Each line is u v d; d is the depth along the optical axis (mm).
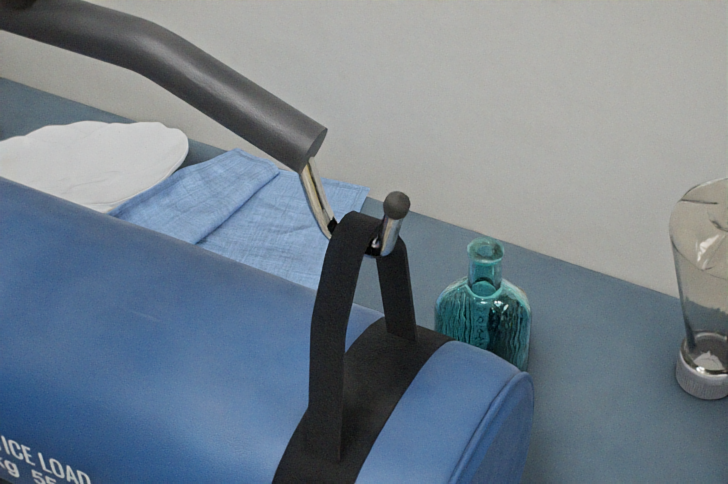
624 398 1045
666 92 1060
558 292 1134
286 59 1244
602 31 1053
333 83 1234
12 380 887
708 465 994
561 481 986
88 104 1433
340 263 741
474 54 1131
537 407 1040
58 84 1436
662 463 996
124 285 918
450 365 861
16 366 888
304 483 807
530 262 1163
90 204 1198
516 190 1208
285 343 874
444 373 852
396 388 840
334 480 803
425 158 1238
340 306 746
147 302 904
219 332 882
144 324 890
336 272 743
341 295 744
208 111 722
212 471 828
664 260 1175
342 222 749
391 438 813
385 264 822
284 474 812
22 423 886
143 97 1380
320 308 751
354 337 880
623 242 1185
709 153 1078
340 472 804
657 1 1011
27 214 980
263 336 879
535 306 1122
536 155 1169
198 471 832
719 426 1022
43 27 745
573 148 1144
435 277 1151
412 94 1195
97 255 942
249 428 830
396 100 1209
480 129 1182
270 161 1259
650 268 1189
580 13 1052
